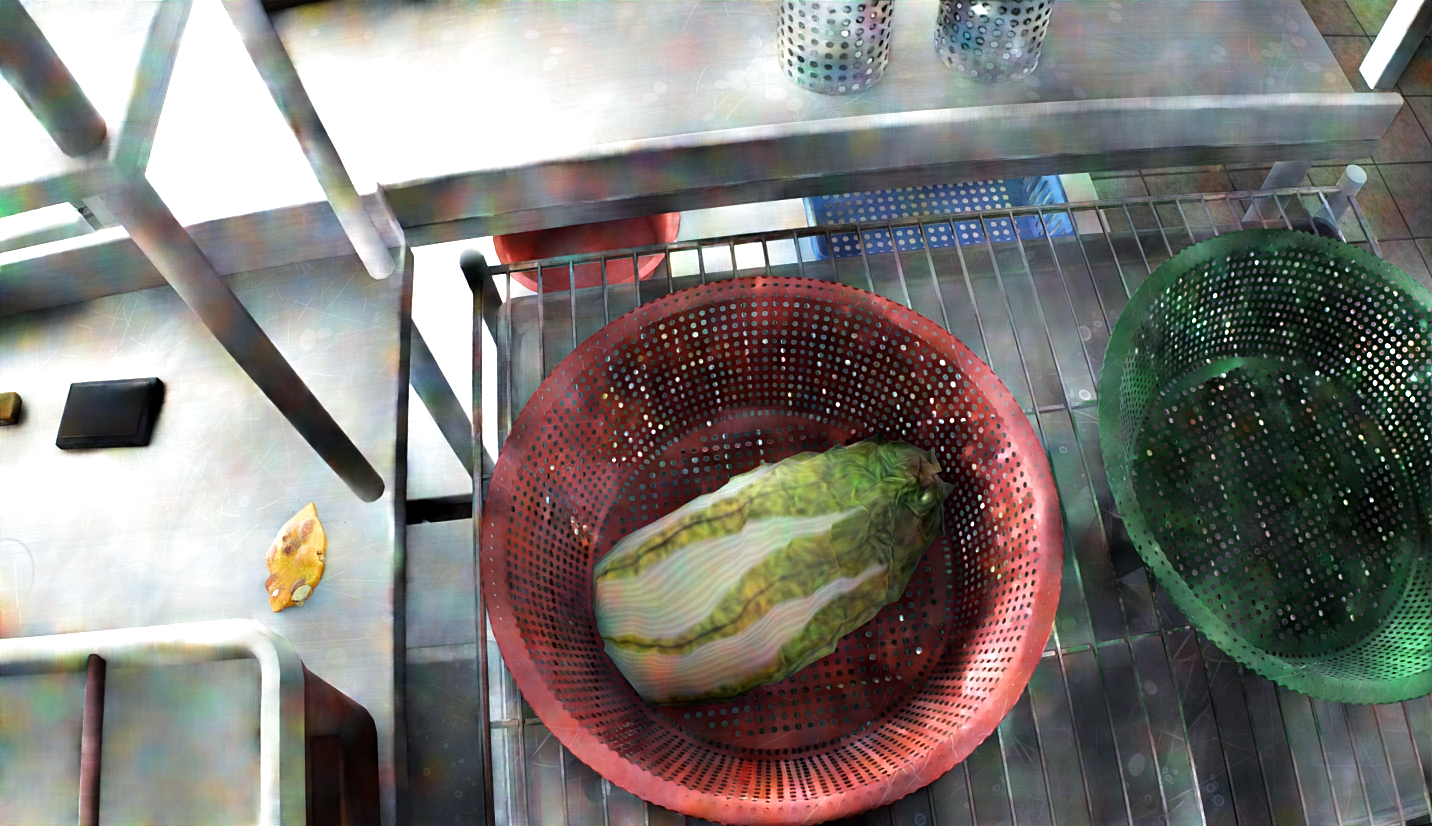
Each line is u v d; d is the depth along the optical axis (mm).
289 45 1043
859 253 1656
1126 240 972
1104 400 732
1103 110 861
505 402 925
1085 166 930
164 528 793
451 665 1366
